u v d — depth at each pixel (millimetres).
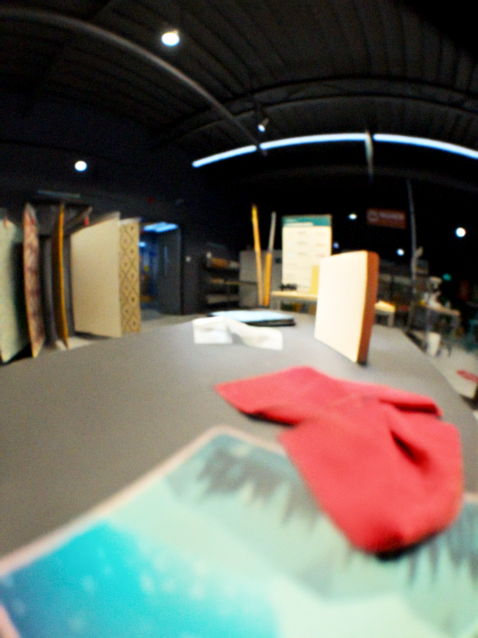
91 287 3239
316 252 2302
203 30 1059
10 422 188
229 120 1705
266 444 175
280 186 6941
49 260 3244
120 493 129
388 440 135
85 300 3380
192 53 1579
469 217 2742
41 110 2066
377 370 325
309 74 1652
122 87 2243
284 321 695
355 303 363
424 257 6628
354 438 144
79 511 110
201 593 67
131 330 3512
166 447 178
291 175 4321
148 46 1368
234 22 875
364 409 186
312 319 861
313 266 1332
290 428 198
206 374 328
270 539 94
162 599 63
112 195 3814
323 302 502
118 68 1739
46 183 2774
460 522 51
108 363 368
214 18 815
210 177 5926
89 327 3474
